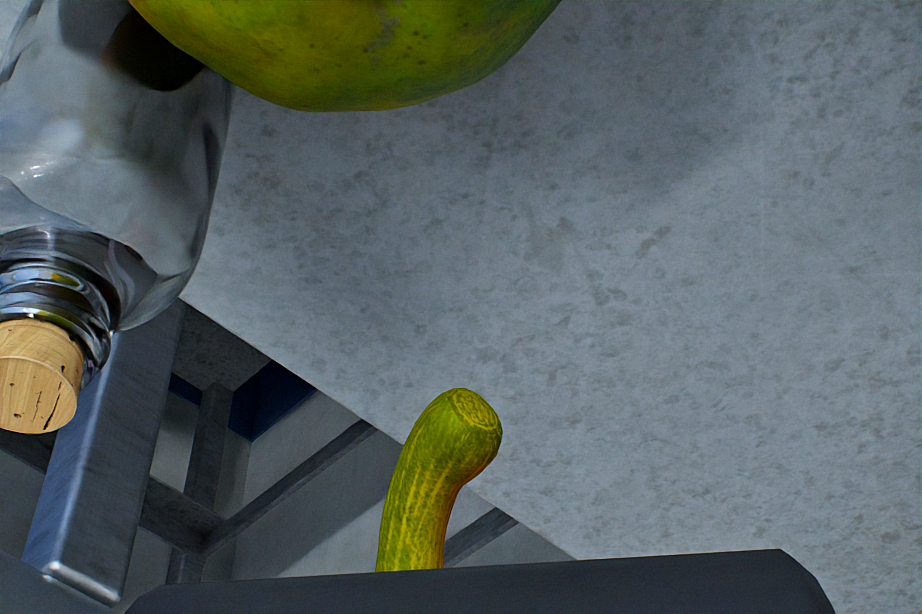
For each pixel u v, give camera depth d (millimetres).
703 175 306
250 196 311
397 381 345
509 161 304
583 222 314
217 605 72
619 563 74
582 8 281
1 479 1265
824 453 360
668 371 342
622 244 318
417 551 174
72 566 380
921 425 353
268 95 229
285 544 1351
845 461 362
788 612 66
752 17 282
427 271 324
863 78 290
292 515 1372
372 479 1296
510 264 322
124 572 391
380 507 1260
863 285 325
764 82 291
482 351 339
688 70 289
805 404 349
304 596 72
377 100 229
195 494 1289
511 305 330
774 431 355
